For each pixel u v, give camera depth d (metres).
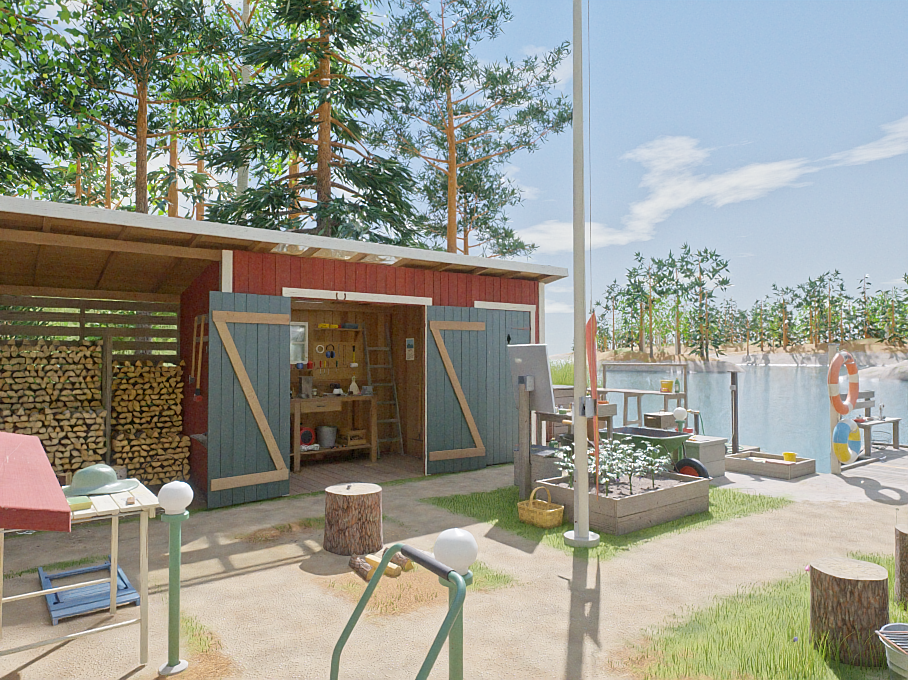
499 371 7.717
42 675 2.615
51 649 2.848
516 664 2.699
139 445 6.253
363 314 8.579
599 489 5.196
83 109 8.222
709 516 5.089
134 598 3.357
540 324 8.155
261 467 5.760
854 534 4.660
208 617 3.195
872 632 2.683
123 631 3.034
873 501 5.719
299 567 3.954
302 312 8.027
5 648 2.859
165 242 5.571
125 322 6.753
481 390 7.360
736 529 4.802
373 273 6.641
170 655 2.650
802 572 3.842
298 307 7.926
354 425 8.316
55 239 4.919
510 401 7.816
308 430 7.693
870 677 2.584
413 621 3.141
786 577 3.756
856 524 4.937
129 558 4.139
